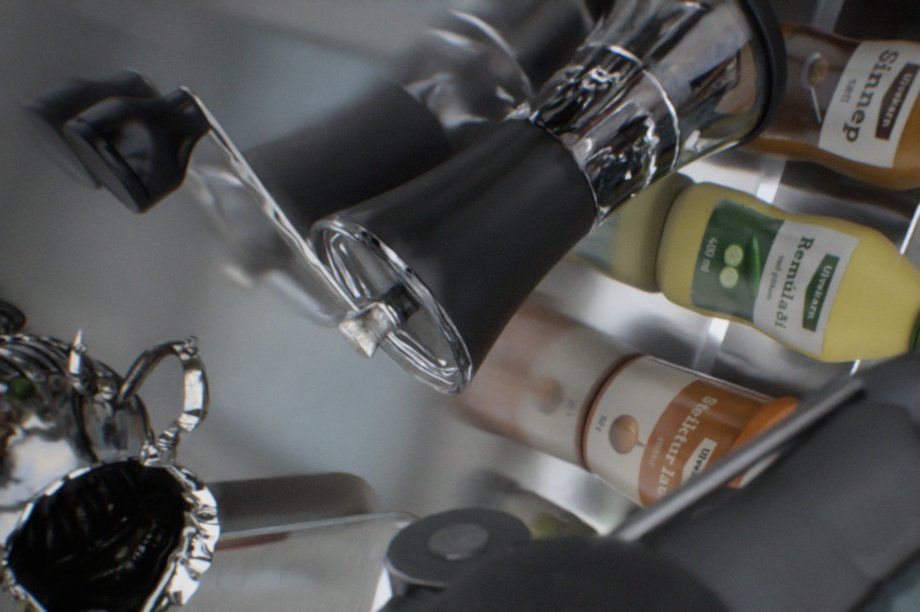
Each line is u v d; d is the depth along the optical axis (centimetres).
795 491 6.4
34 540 25.6
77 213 26.2
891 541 6.2
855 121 43.1
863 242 42.7
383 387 38.2
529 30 36.2
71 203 26.0
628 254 47.6
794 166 54.4
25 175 24.8
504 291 31.2
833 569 6.0
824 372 53.9
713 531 6.1
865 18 51.4
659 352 54.0
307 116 30.5
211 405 32.2
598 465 51.3
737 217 46.2
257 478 35.1
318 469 37.3
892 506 6.4
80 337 22.9
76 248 26.6
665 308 52.5
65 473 20.5
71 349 23.6
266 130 29.6
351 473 38.8
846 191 52.5
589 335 47.9
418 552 9.9
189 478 21.8
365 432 38.5
